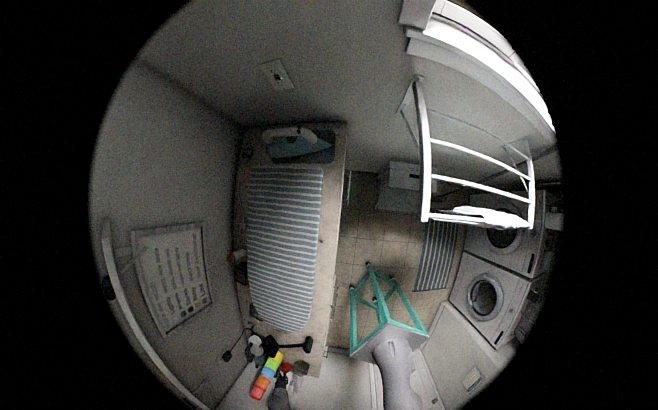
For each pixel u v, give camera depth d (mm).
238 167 608
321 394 717
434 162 785
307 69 278
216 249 515
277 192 452
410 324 1280
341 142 529
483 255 841
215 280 490
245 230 601
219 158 499
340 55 228
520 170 360
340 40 186
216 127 444
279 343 586
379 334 541
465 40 86
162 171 253
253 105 430
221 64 210
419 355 1091
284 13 117
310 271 435
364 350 551
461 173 833
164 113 206
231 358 447
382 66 239
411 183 852
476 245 972
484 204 921
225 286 550
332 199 535
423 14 73
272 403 257
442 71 185
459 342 650
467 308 826
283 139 481
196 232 403
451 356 632
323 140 486
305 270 437
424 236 1280
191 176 373
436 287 1238
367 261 1383
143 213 194
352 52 215
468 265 1028
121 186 116
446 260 1226
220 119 452
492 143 335
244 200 601
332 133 529
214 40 131
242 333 591
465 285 984
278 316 458
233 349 491
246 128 614
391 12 97
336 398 668
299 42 193
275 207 453
